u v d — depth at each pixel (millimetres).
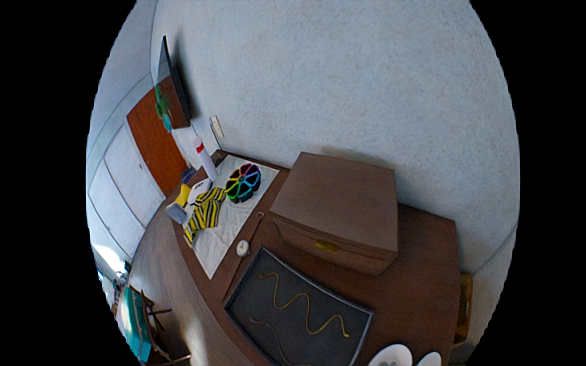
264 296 245
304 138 396
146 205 1587
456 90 105
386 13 121
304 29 212
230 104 468
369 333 165
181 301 804
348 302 205
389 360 107
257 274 279
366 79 222
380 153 297
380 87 215
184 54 399
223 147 724
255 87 367
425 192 268
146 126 1293
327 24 188
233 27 255
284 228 264
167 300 749
